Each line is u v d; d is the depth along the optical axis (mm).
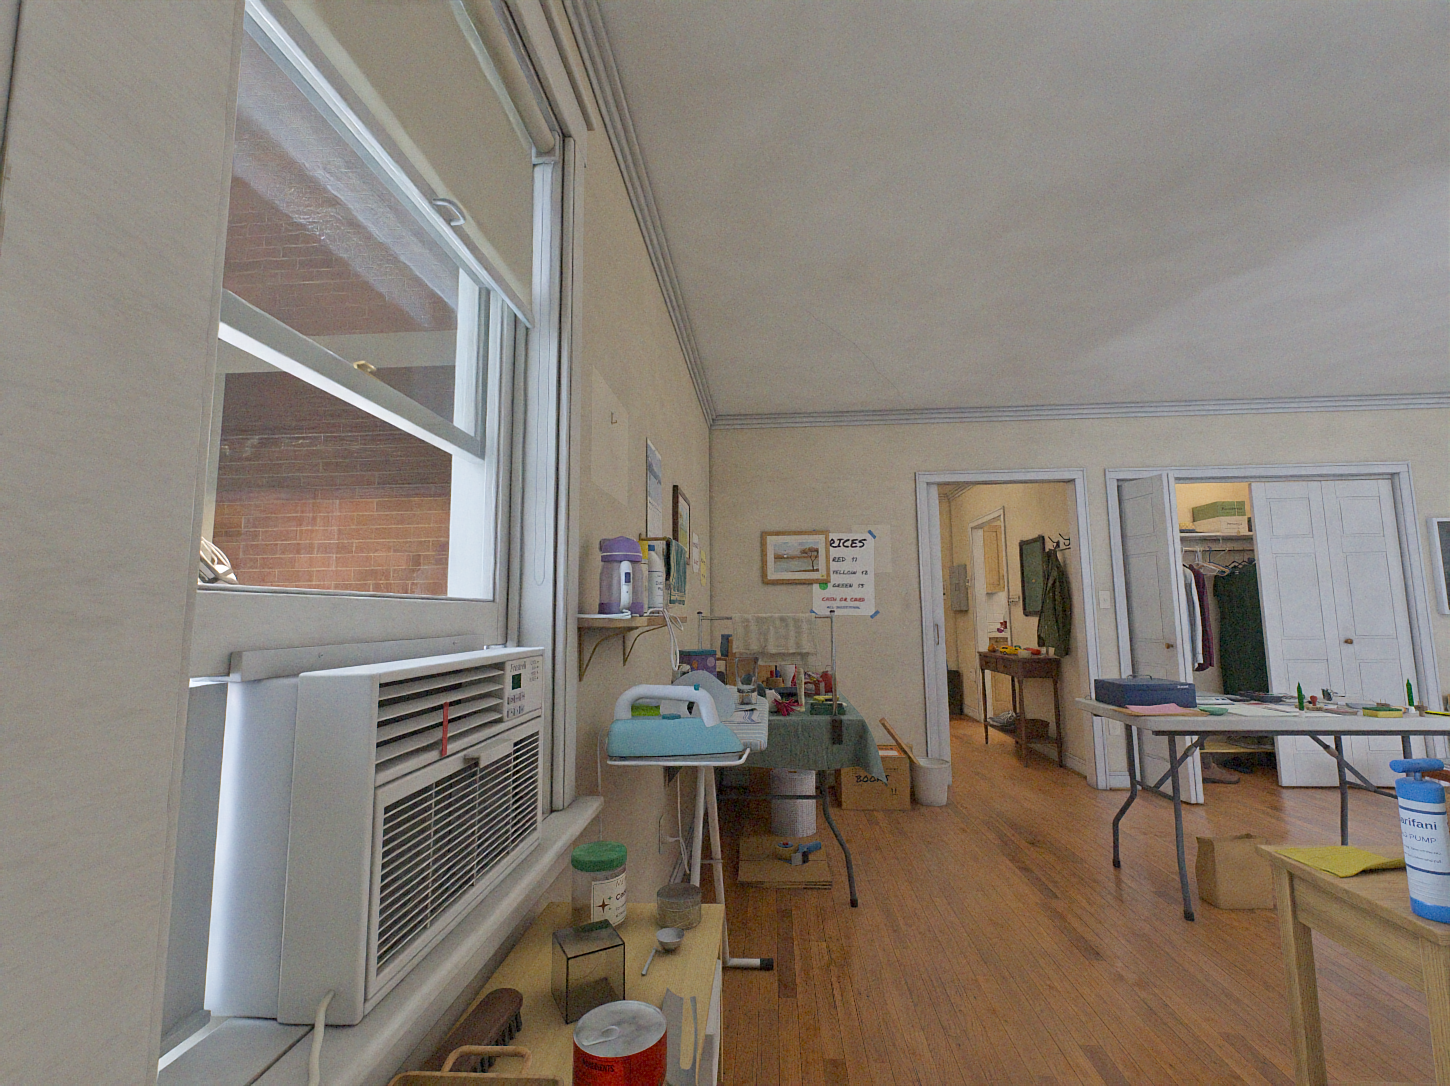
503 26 1099
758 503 4491
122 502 399
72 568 370
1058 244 2461
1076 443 4399
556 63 1262
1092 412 4387
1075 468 4361
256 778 615
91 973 376
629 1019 625
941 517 7664
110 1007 386
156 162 426
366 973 596
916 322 3109
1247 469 4295
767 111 1792
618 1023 619
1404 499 4211
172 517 432
